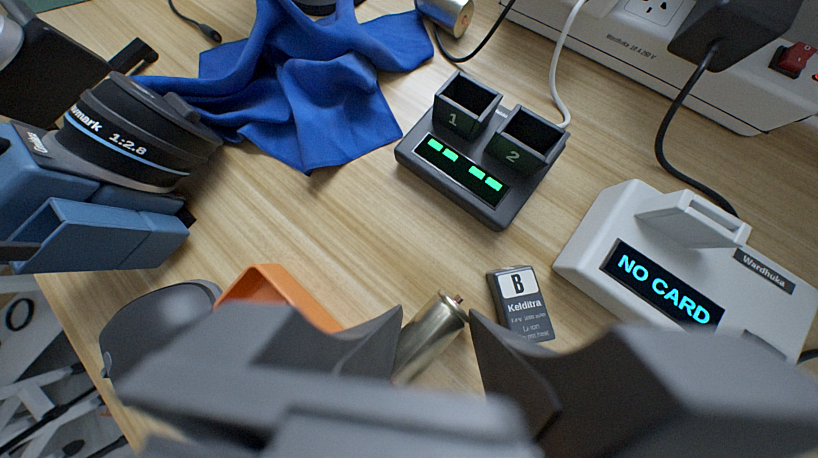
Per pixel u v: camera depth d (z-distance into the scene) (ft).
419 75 0.620
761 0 0.338
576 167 0.520
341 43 0.474
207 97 0.547
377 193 0.544
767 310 0.339
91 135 0.364
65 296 0.548
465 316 0.384
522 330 0.396
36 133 0.362
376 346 0.268
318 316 0.436
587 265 0.377
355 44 0.485
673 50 0.429
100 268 0.409
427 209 0.524
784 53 0.411
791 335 0.328
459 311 0.381
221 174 0.595
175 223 0.510
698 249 0.368
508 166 0.453
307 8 0.695
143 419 0.464
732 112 0.474
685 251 0.369
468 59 0.582
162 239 0.475
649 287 0.357
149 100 0.388
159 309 0.405
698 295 0.348
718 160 0.497
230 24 0.738
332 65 0.478
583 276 0.381
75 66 0.593
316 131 0.502
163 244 0.484
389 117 0.590
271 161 0.592
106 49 0.766
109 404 0.477
